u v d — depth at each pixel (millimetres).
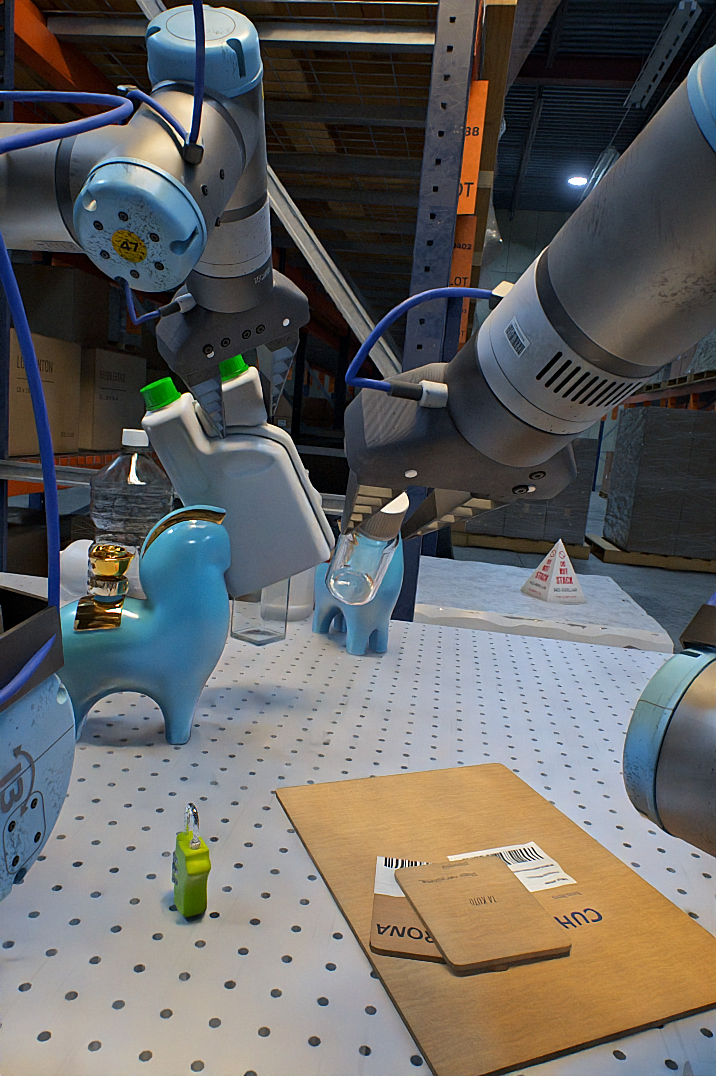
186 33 391
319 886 478
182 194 357
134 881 466
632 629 2666
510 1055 356
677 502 6496
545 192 14938
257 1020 368
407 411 327
